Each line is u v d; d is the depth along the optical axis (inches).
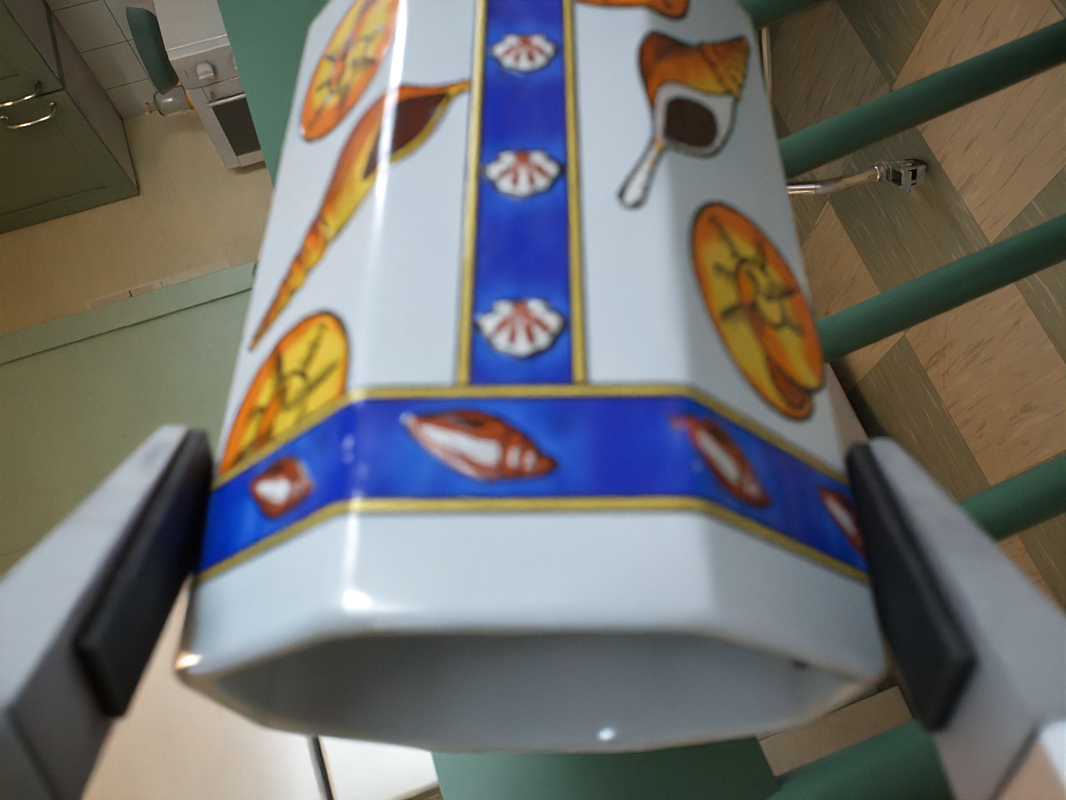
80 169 96.71
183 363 76.53
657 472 2.79
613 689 4.98
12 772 2.40
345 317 3.26
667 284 3.18
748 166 4.16
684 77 4.00
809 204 66.45
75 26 93.62
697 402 2.96
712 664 4.62
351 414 2.94
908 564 3.15
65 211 101.29
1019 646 2.72
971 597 2.91
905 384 61.63
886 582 3.34
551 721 4.92
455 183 3.45
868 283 62.04
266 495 3.20
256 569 3.05
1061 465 9.01
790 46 61.90
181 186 103.92
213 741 57.57
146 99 105.69
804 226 68.28
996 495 9.01
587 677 5.04
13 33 78.91
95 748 2.94
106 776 56.73
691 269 3.31
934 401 58.86
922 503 3.35
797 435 3.43
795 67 62.15
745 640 2.72
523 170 3.47
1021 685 2.59
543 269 3.22
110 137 98.09
